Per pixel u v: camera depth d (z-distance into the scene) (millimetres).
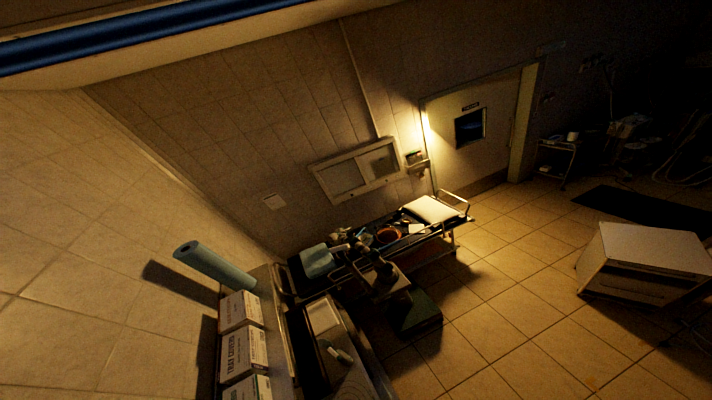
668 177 2938
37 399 490
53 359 549
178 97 1428
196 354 901
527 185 3484
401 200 2770
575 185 3232
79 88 1243
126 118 1391
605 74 2718
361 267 2029
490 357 1856
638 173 3124
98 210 927
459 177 3198
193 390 799
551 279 2246
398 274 1826
